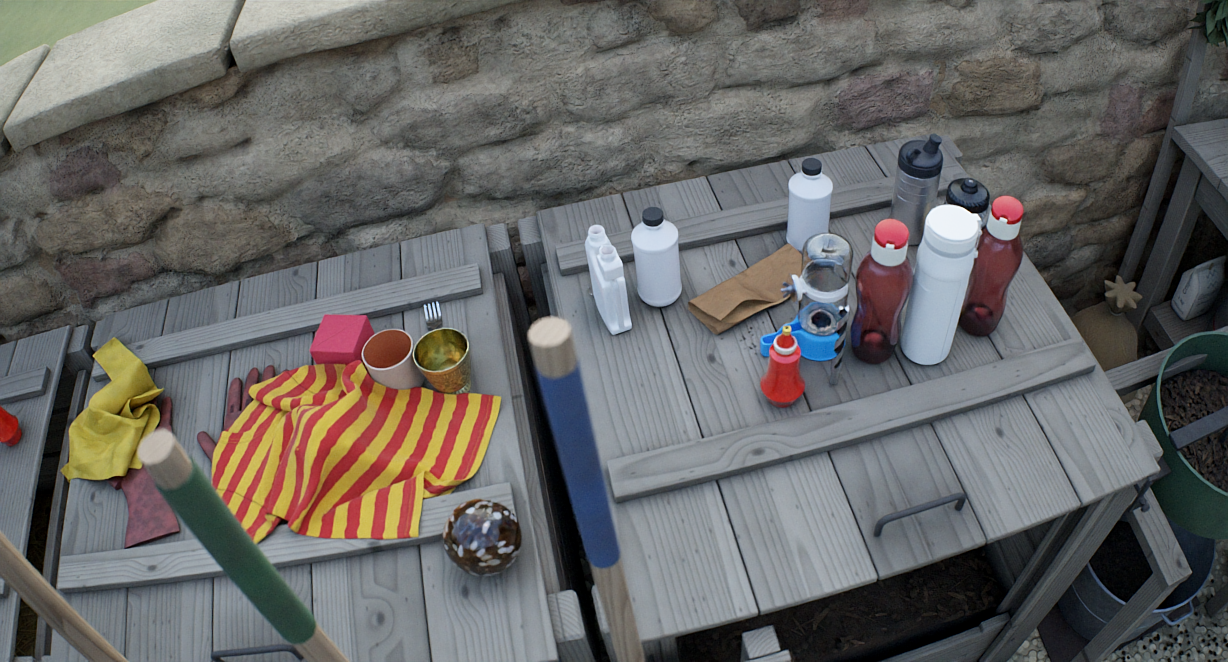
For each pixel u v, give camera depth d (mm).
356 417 1194
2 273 1502
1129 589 1729
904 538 1054
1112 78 1724
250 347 1407
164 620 1057
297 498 1154
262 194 1522
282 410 1289
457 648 1016
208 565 1099
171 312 1490
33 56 1420
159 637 1037
